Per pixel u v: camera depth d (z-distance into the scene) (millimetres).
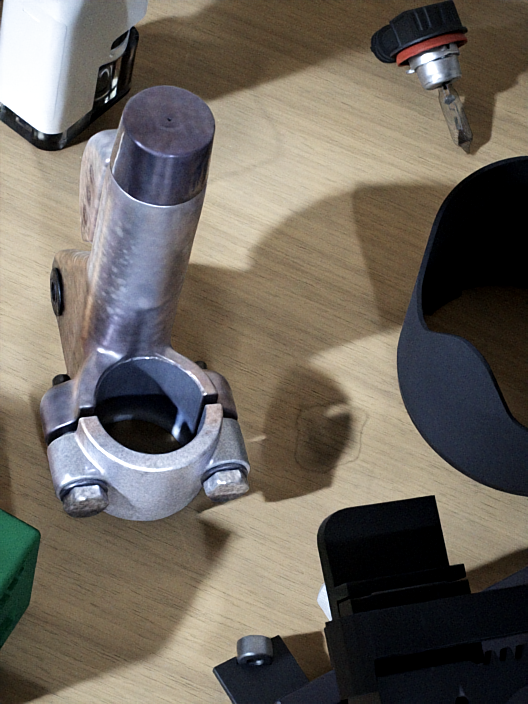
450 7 726
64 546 610
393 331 680
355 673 395
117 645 594
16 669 584
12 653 586
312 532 629
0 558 548
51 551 608
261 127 721
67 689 583
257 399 654
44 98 672
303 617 611
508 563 636
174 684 591
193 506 626
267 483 636
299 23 754
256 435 646
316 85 738
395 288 690
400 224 707
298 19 756
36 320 655
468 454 638
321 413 655
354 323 679
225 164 708
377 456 650
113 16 659
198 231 688
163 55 732
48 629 593
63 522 615
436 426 641
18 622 592
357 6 766
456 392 618
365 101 738
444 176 724
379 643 396
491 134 740
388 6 769
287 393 657
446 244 659
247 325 670
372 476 645
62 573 605
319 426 652
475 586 629
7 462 623
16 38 659
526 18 780
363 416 658
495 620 406
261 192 704
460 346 601
